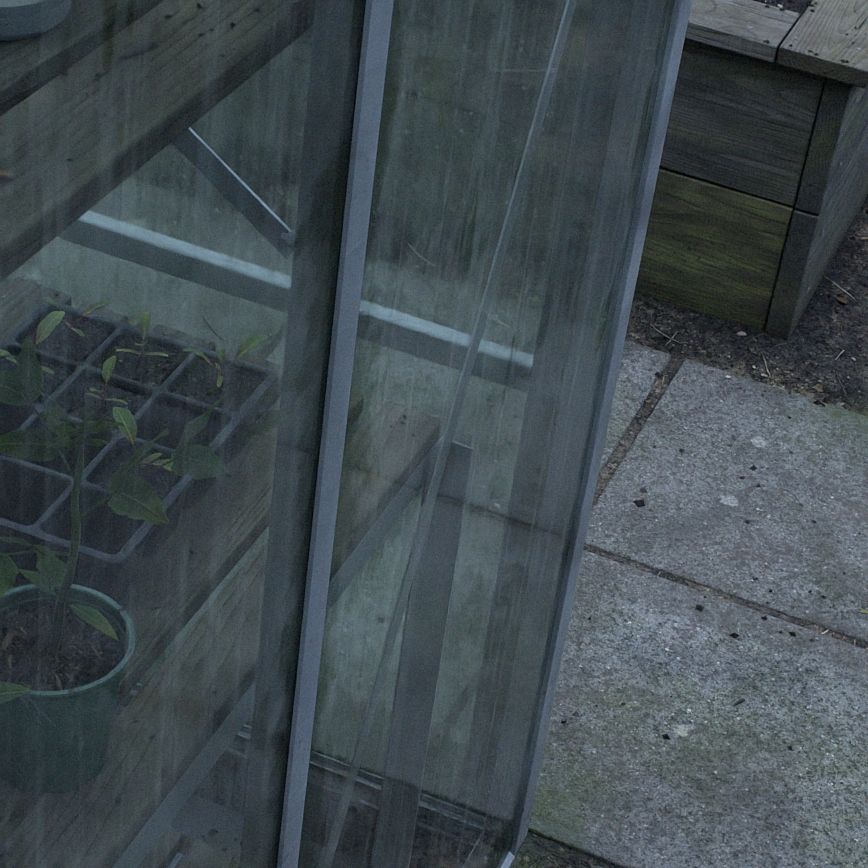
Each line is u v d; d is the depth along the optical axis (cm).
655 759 240.3
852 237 342.9
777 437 295.6
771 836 232.7
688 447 291.1
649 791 236.1
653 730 244.2
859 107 306.7
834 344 316.5
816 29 295.9
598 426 178.9
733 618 262.3
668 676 252.1
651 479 284.1
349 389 110.3
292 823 127.4
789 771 241.4
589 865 226.7
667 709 247.4
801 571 271.8
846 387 308.1
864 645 262.0
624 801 234.3
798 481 287.7
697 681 252.0
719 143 303.7
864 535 279.6
